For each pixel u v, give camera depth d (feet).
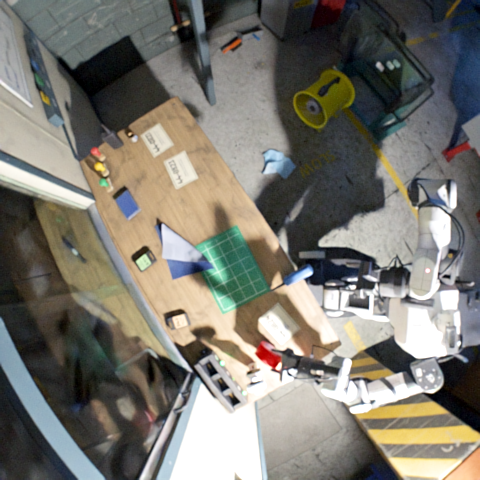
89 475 0.831
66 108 3.718
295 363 2.372
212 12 5.901
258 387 2.394
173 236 3.031
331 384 1.976
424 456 2.233
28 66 2.670
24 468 3.979
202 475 1.586
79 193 2.727
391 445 2.770
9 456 3.855
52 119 2.737
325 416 5.781
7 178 1.659
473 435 1.979
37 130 2.309
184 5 5.194
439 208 1.517
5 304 4.386
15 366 0.878
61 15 3.551
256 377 2.566
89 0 3.637
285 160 6.190
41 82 2.697
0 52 1.861
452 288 2.021
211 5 5.615
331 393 1.949
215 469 1.793
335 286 4.090
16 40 2.412
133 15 4.693
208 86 5.471
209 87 5.529
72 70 5.105
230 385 2.786
